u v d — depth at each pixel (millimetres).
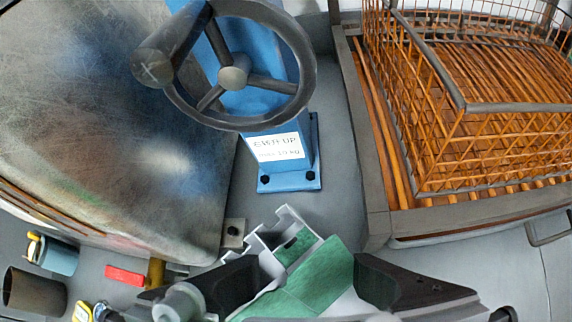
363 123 236
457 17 354
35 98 71
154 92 178
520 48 258
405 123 188
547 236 185
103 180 122
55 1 69
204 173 257
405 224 172
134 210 148
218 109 303
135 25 146
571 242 164
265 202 311
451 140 112
